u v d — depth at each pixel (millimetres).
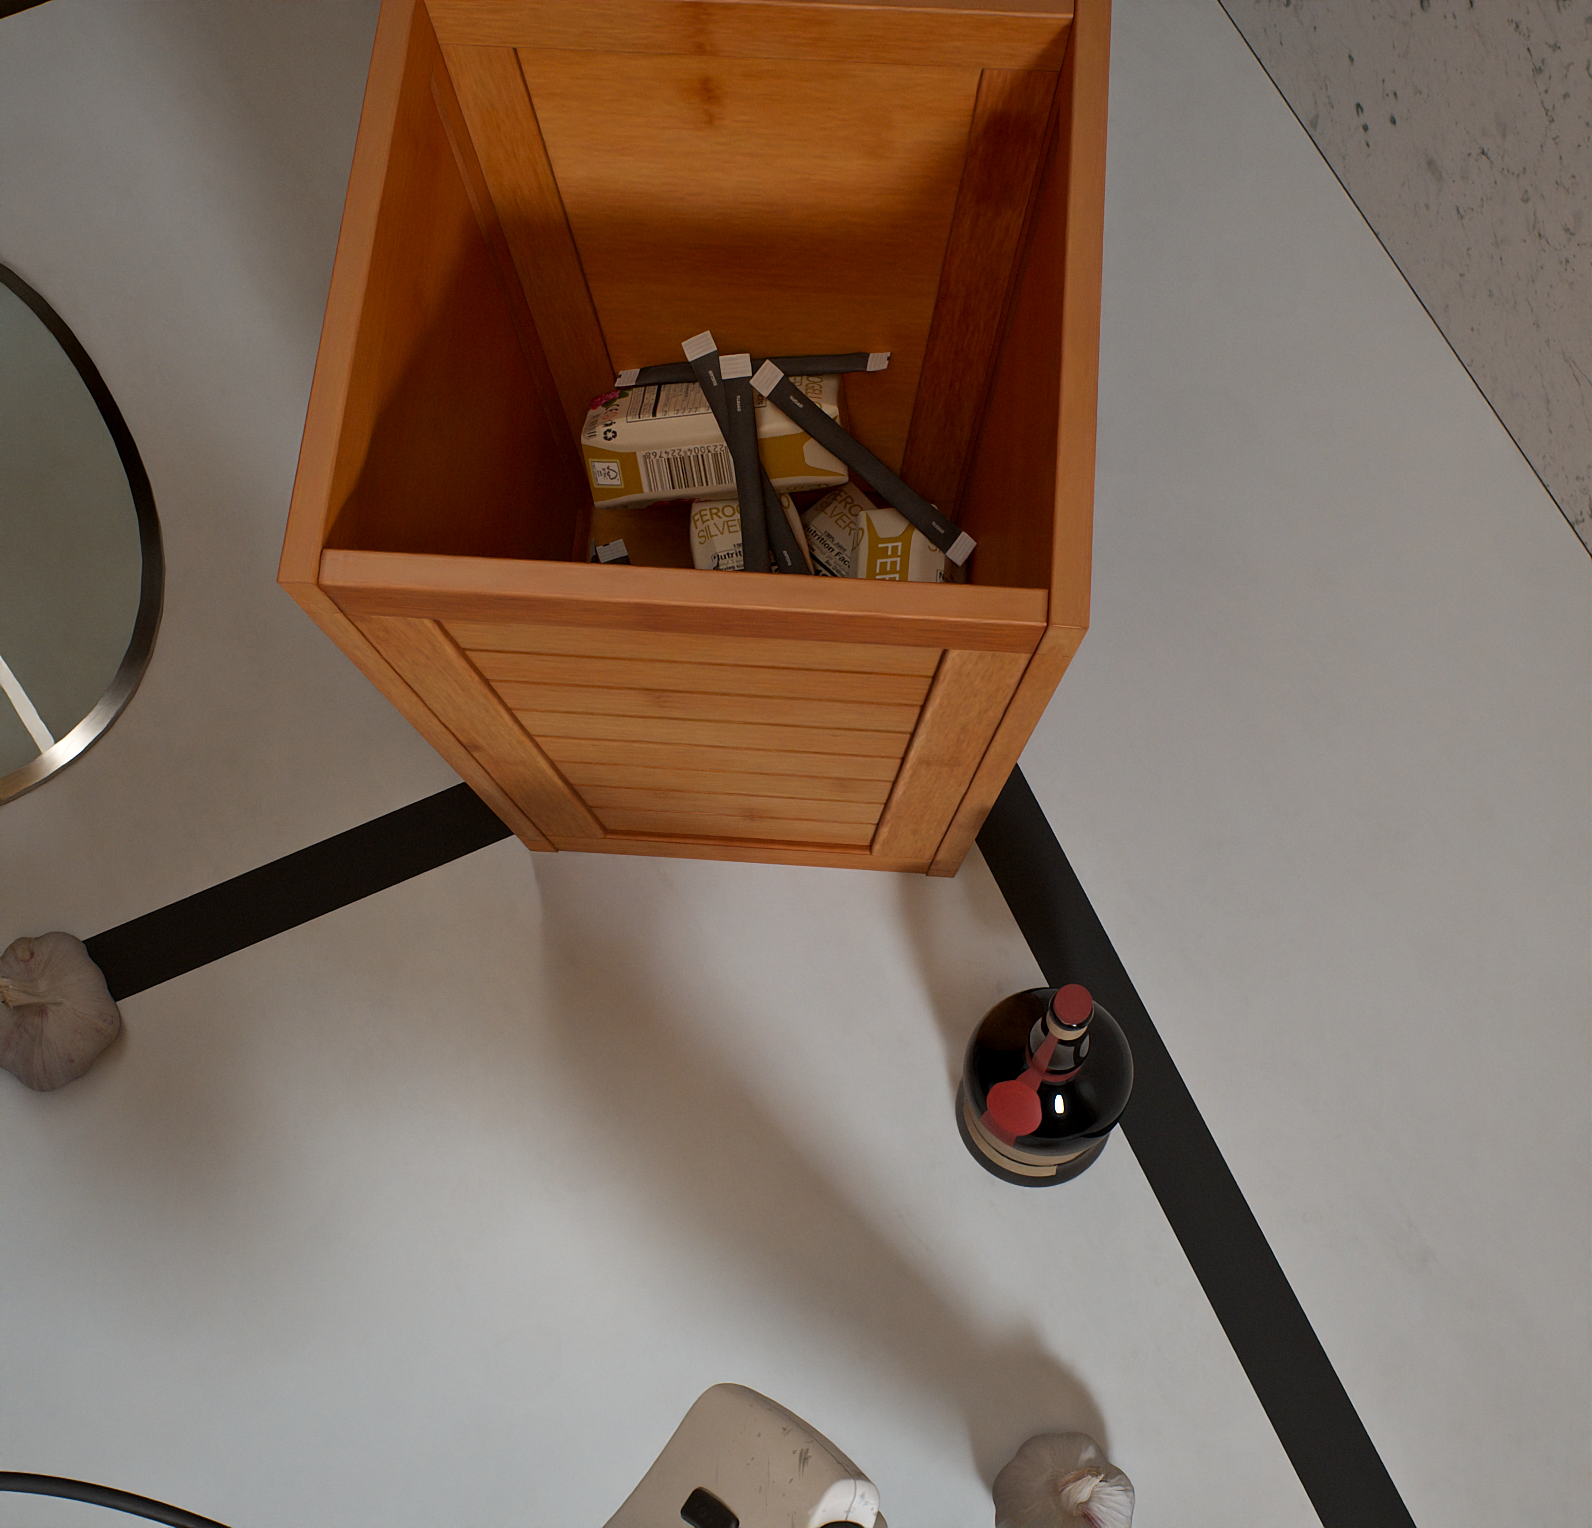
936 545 947
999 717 789
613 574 712
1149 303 1100
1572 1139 946
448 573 714
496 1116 962
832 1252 937
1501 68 951
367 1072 970
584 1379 921
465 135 853
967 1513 898
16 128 1156
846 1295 931
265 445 1084
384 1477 909
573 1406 917
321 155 1145
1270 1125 952
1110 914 987
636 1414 916
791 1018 974
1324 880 991
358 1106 965
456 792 1016
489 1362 925
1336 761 1011
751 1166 951
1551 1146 945
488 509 902
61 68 1169
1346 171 1114
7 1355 931
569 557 1025
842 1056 967
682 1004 978
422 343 819
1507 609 1036
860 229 890
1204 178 1126
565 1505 903
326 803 1016
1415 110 1030
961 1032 970
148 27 1178
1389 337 1090
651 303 937
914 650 744
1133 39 1158
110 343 1108
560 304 938
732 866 1000
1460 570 1044
